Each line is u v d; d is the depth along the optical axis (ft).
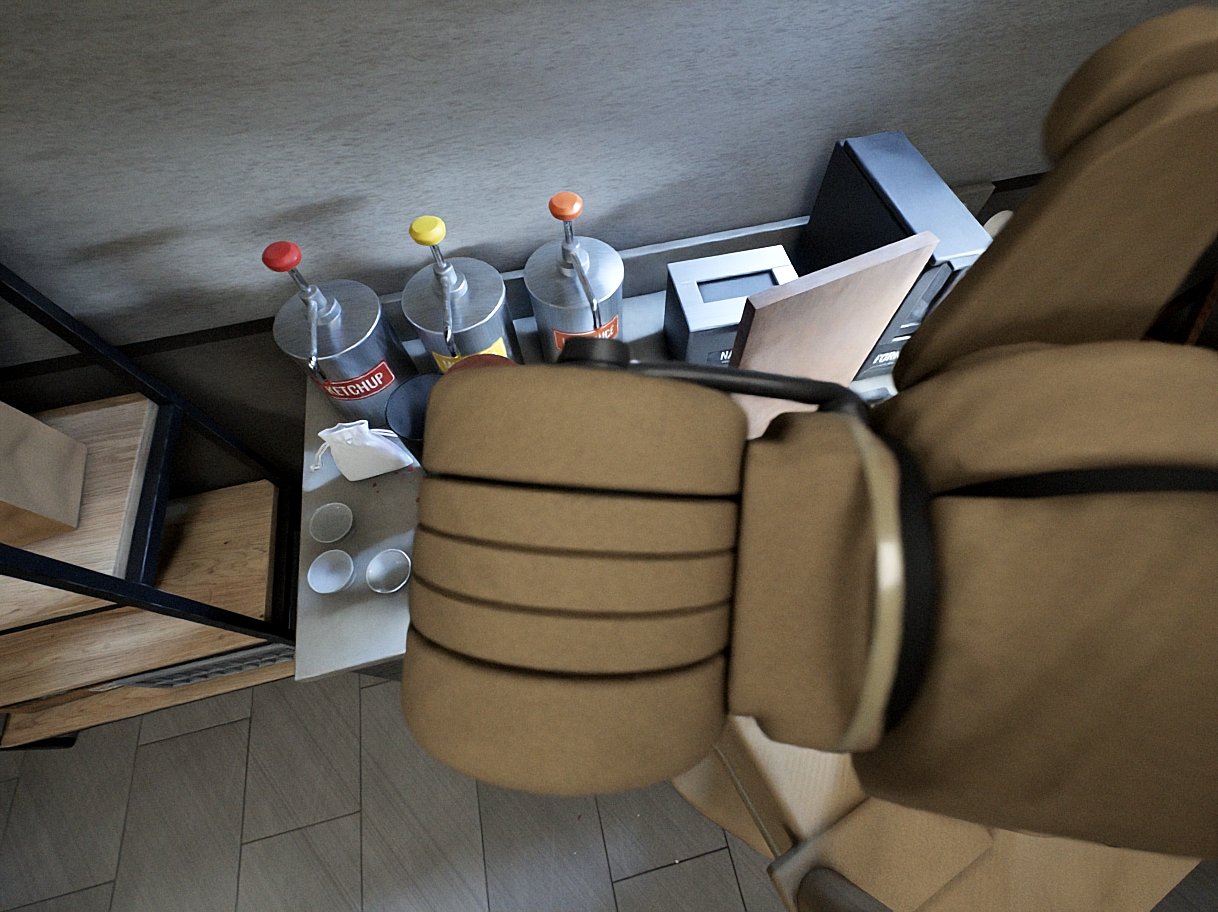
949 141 2.955
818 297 1.885
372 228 2.568
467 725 0.277
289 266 2.109
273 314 2.857
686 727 0.294
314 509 2.667
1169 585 0.235
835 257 2.843
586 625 0.270
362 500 2.687
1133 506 0.254
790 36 2.273
